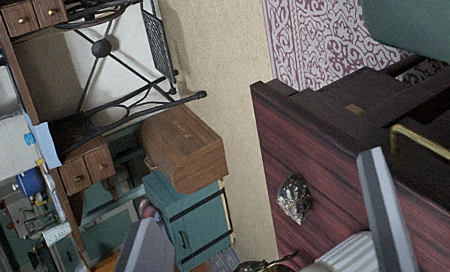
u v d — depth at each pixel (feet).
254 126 7.554
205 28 7.831
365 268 1.741
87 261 15.926
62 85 8.522
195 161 8.582
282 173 2.406
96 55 8.425
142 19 9.112
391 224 0.470
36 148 8.047
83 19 8.474
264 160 2.526
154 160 8.952
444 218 1.568
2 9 6.369
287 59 6.092
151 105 9.638
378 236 0.463
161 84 9.661
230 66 7.543
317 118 2.077
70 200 7.875
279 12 5.888
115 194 9.804
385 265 0.434
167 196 9.049
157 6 9.188
